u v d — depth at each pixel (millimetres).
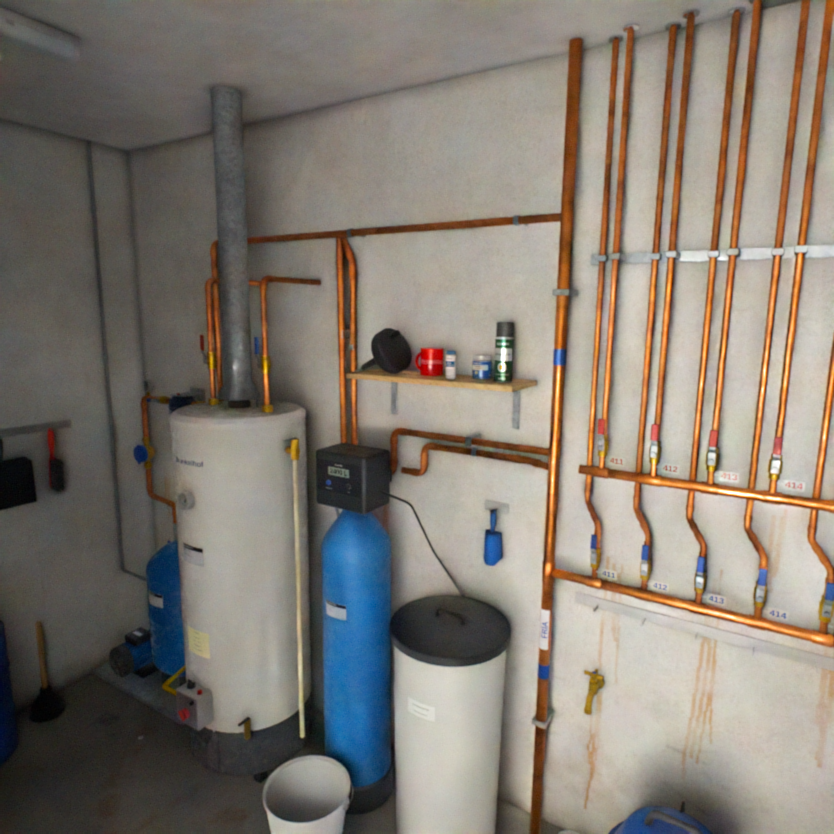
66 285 2714
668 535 1794
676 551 1789
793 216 1518
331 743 2182
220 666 2202
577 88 1673
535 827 2089
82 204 2739
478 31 1625
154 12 1542
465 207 1995
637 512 1791
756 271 1578
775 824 1749
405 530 2321
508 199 1912
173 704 2714
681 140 1557
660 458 1775
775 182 1528
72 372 2776
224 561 2128
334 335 2372
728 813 1816
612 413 1832
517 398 1987
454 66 1857
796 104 1454
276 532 2182
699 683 1808
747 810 1785
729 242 1602
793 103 1457
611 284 1702
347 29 1622
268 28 1621
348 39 1681
